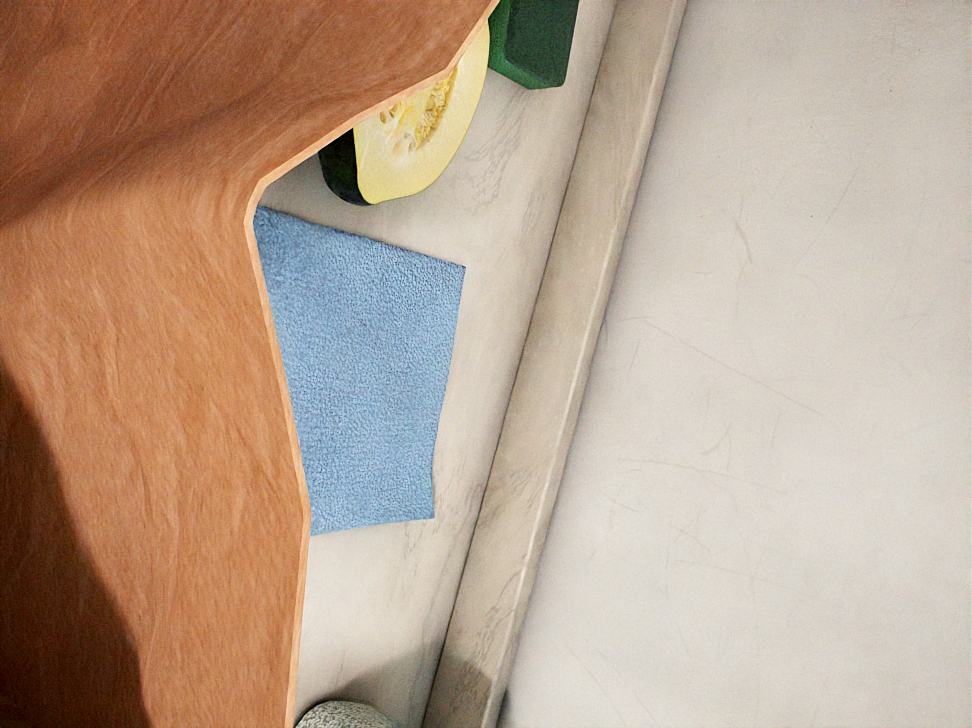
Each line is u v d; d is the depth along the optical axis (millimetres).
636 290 628
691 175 619
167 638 104
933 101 516
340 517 541
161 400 108
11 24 239
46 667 131
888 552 475
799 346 536
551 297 653
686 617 545
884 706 459
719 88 620
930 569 460
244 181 84
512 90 604
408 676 623
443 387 596
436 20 97
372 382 546
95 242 110
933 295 490
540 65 576
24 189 159
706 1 646
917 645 455
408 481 579
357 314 527
